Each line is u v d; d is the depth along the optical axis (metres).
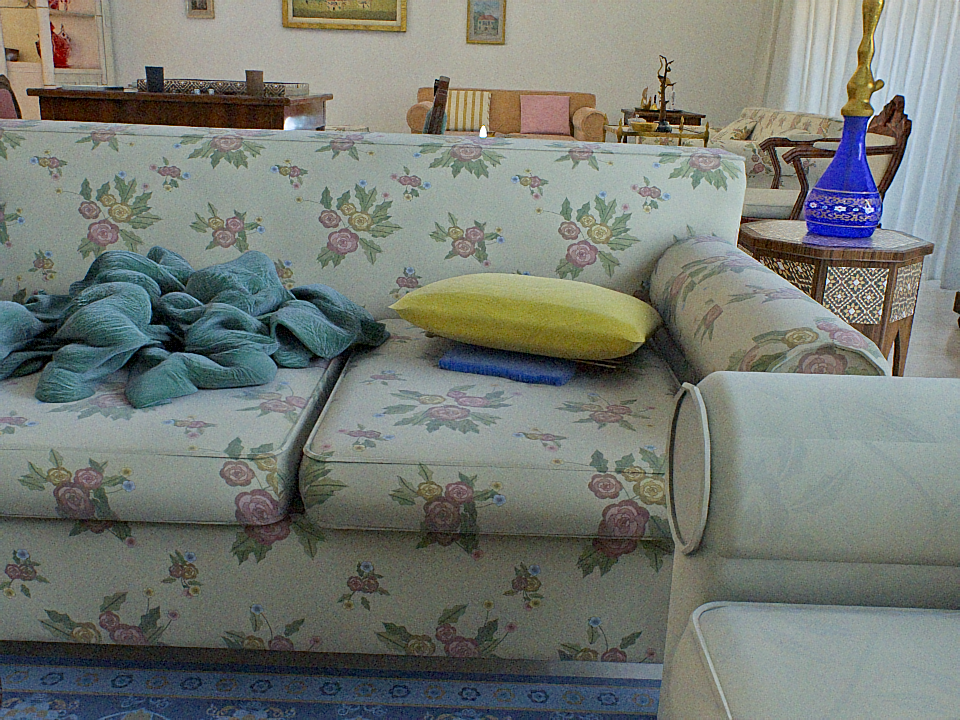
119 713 1.206
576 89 7.311
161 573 1.128
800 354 1.025
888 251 1.837
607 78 7.285
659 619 1.141
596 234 1.619
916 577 0.777
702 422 0.768
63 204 1.608
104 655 1.334
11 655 1.327
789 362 1.028
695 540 0.777
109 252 1.393
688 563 0.820
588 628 1.146
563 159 1.614
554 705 1.253
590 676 1.328
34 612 1.145
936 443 0.749
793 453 0.744
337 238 1.612
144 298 1.267
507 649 1.155
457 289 1.290
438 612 1.140
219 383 1.193
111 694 1.242
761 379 0.799
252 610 1.142
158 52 7.260
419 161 1.609
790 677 0.653
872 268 1.859
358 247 1.614
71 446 1.054
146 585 1.133
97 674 1.281
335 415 1.159
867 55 1.898
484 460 1.056
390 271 1.618
